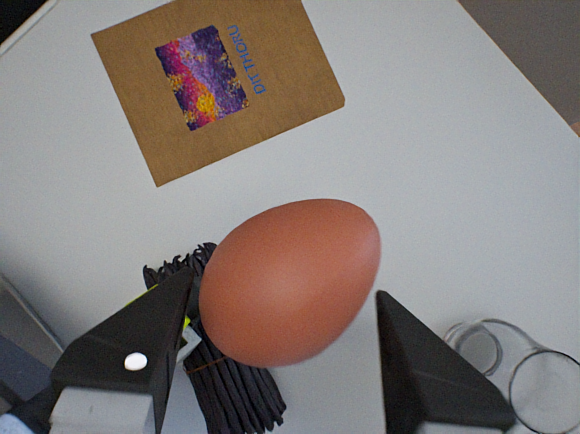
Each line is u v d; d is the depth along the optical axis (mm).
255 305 136
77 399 104
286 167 379
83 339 116
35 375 242
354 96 383
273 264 137
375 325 375
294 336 138
